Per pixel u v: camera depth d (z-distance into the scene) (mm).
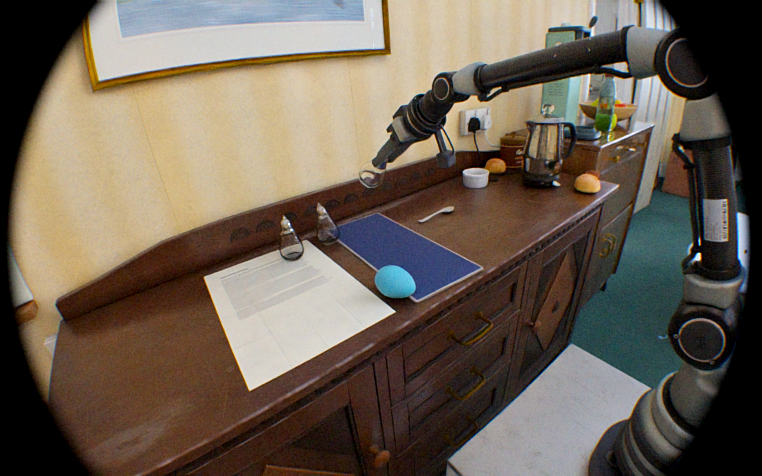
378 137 998
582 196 952
